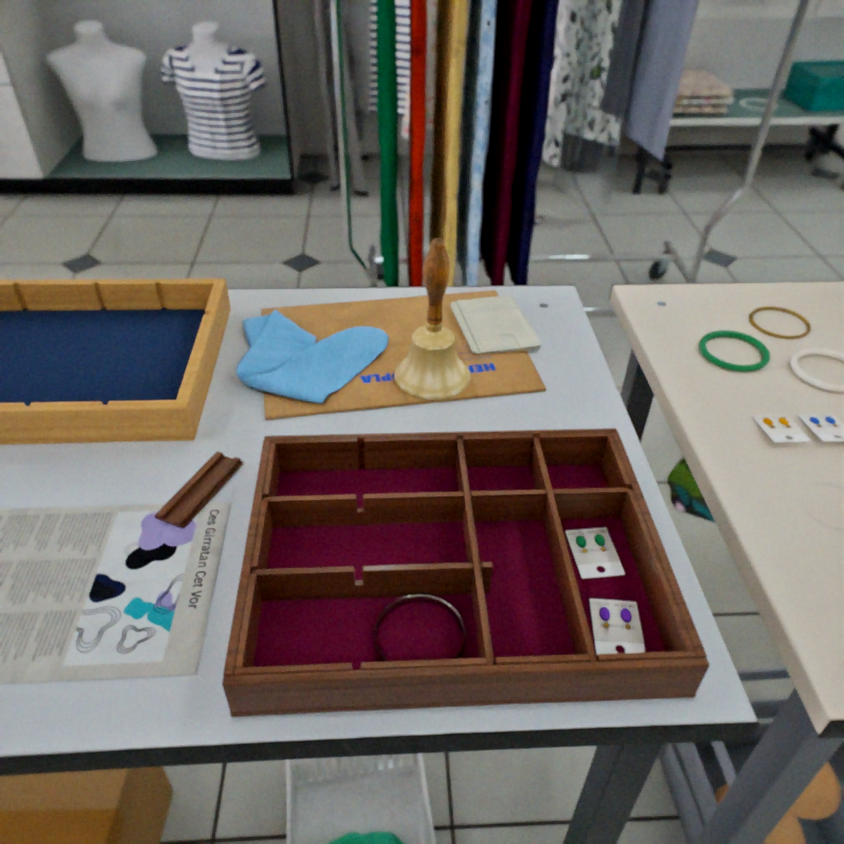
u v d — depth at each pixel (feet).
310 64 10.845
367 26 10.562
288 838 3.669
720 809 2.478
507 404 2.509
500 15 6.324
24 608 1.847
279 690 1.580
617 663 1.607
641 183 10.623
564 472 2.230
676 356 2.746
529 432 2.189
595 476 2.220
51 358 2.627
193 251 9.152
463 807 4.171
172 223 9.731
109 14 10.274
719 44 10.989
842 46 11.117
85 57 9.689
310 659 1.731
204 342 2.516
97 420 2.262
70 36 10.426
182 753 1.606
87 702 1.664
